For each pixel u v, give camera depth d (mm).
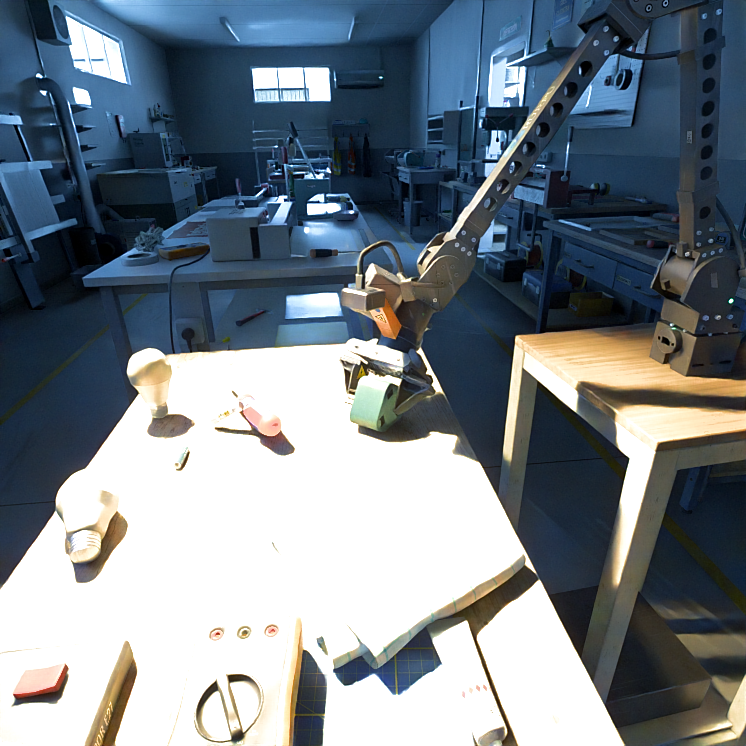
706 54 613
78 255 5362
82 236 5276
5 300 4357
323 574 440
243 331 3200
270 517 534
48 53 5334
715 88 633
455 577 429
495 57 5503
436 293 694
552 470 2080
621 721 1018
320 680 370
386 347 713
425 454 639
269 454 648
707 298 728
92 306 4422
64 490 504
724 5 2411
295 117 10307
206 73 9828
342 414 739
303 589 427
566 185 2781
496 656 387
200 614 425
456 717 344
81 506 494
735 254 1873
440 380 2886
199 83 9889
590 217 2897
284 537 478
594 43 597
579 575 1578
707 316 737
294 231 2232
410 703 354
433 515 504
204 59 9727
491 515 533
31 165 4574
